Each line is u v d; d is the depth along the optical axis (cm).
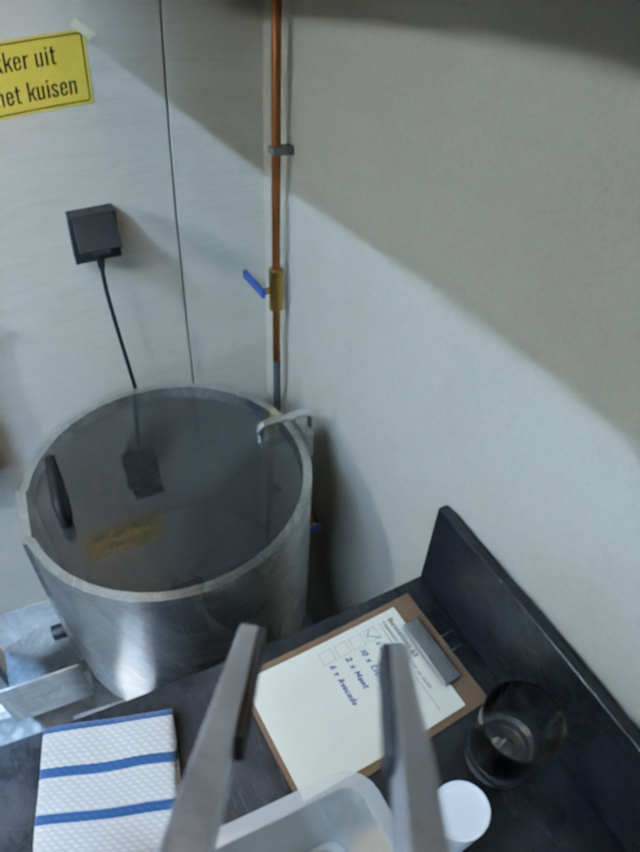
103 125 74.0
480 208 48.4
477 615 63.0
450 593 67.4
